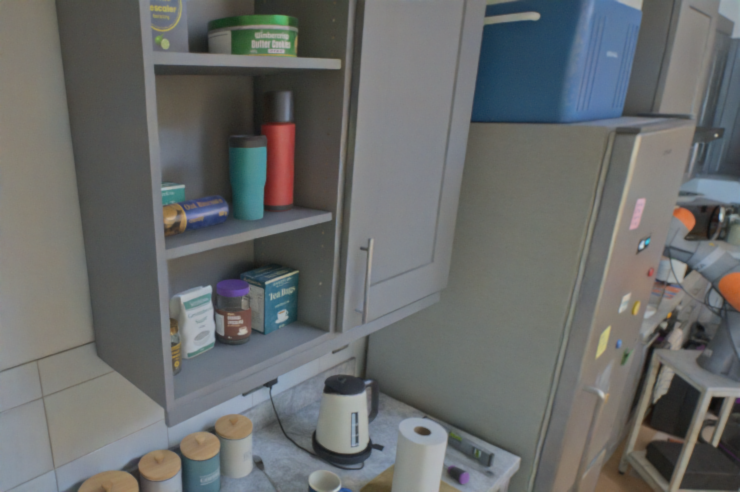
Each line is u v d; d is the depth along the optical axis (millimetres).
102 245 1031
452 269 1559
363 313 1232
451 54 1243
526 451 1510
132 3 751
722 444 2546
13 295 1045
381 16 1038
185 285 1282
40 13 942
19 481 1156
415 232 1351
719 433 2521
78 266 1119
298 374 1720
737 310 2178
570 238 1293
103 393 1238
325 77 1086
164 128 1130
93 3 838
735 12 3438
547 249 1340
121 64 814
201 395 1022
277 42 989
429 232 1397
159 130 1123
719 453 2433
